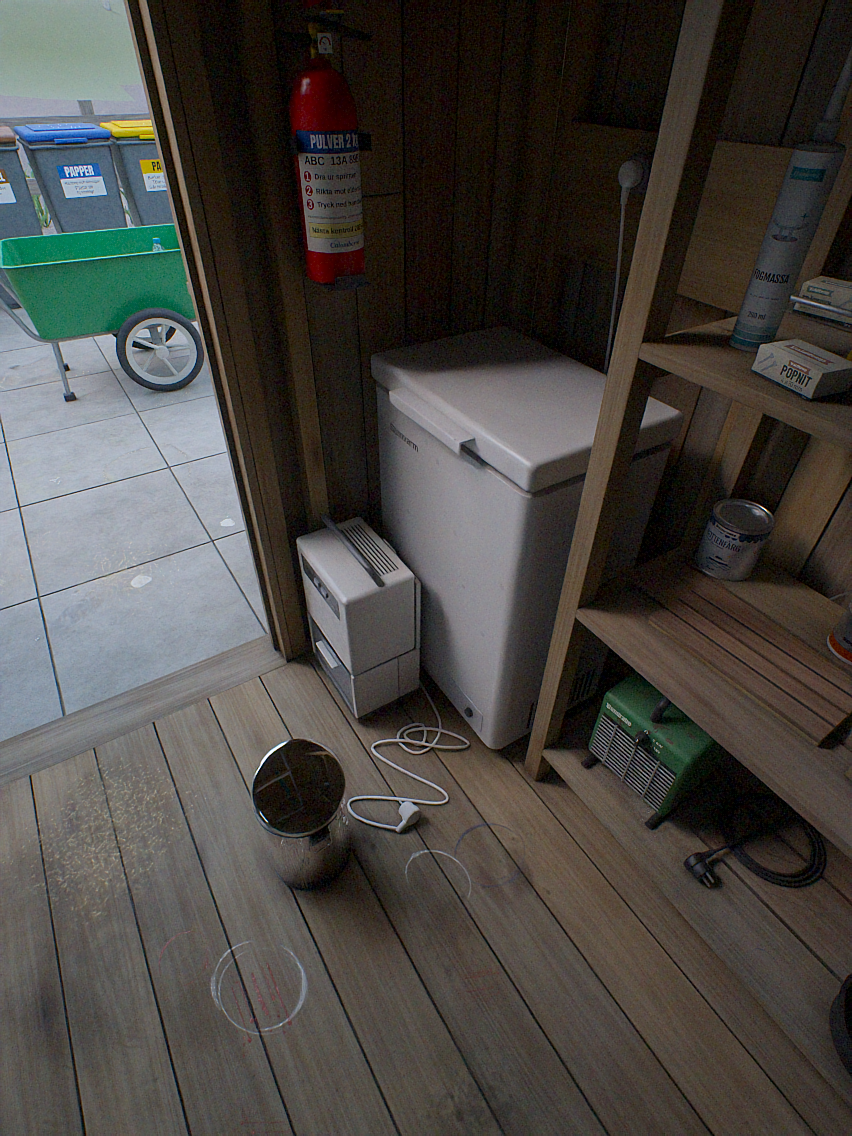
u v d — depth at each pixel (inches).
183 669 66.73
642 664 38.40
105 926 47.34
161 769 57.64
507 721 55.06
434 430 42.72
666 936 47.27
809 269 35.57
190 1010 43.28
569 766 52.19
